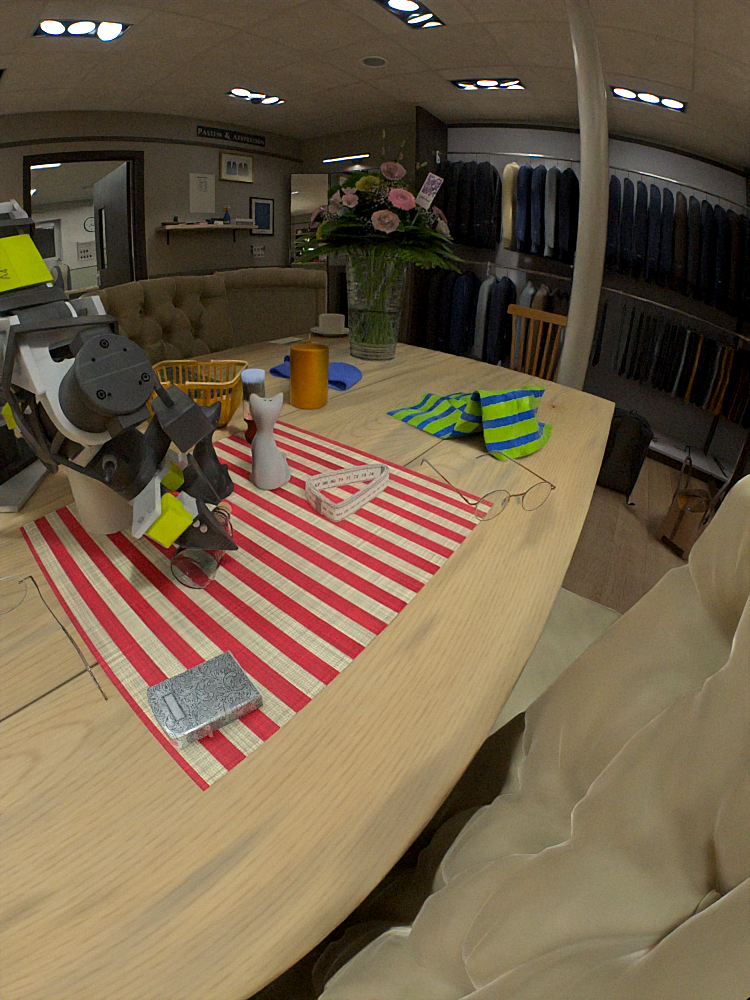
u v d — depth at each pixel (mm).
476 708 247
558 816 150
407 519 441
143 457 316
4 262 258
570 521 437
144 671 270
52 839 151
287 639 304
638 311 2432
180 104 2405
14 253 267
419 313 3446
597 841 86
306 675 276
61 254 5916
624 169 1771
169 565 372
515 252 2949
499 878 114
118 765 205
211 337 1253
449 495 483
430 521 437
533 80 1533
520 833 149
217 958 108
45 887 122
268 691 263
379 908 190
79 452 294
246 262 4037
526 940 65
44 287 283
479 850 157
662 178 1596
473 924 93
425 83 1999
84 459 292
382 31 1326
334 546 401
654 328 2133
